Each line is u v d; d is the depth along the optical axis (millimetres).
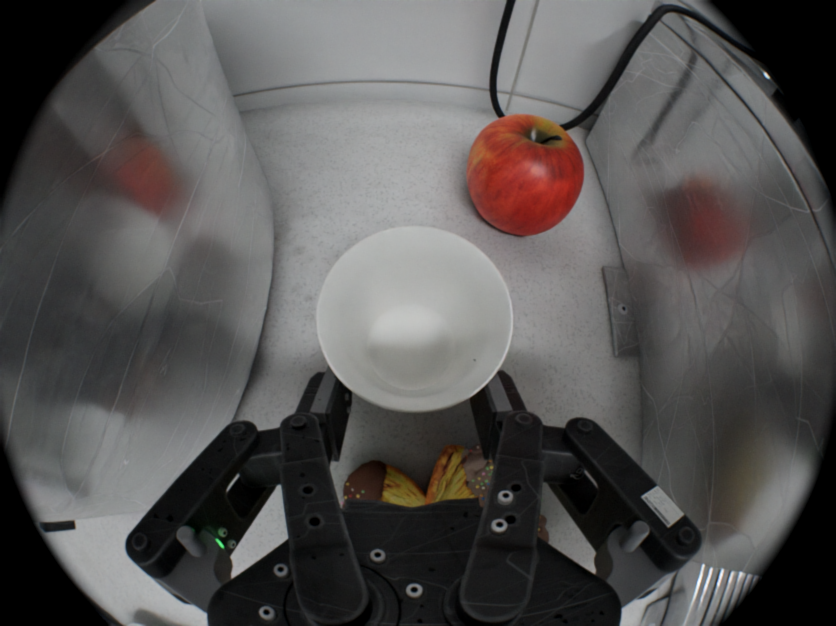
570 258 197
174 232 78
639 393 169
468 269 133
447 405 107
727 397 97
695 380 122
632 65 144
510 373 172
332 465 153
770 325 75
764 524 51
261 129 229
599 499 70
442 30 175
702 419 112
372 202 204
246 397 161
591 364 175
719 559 67
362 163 215
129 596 100
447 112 239
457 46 188
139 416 74
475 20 164
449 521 63
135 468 77
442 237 130
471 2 149
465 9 155
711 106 89
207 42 73
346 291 131
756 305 83
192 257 89
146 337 72
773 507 50
